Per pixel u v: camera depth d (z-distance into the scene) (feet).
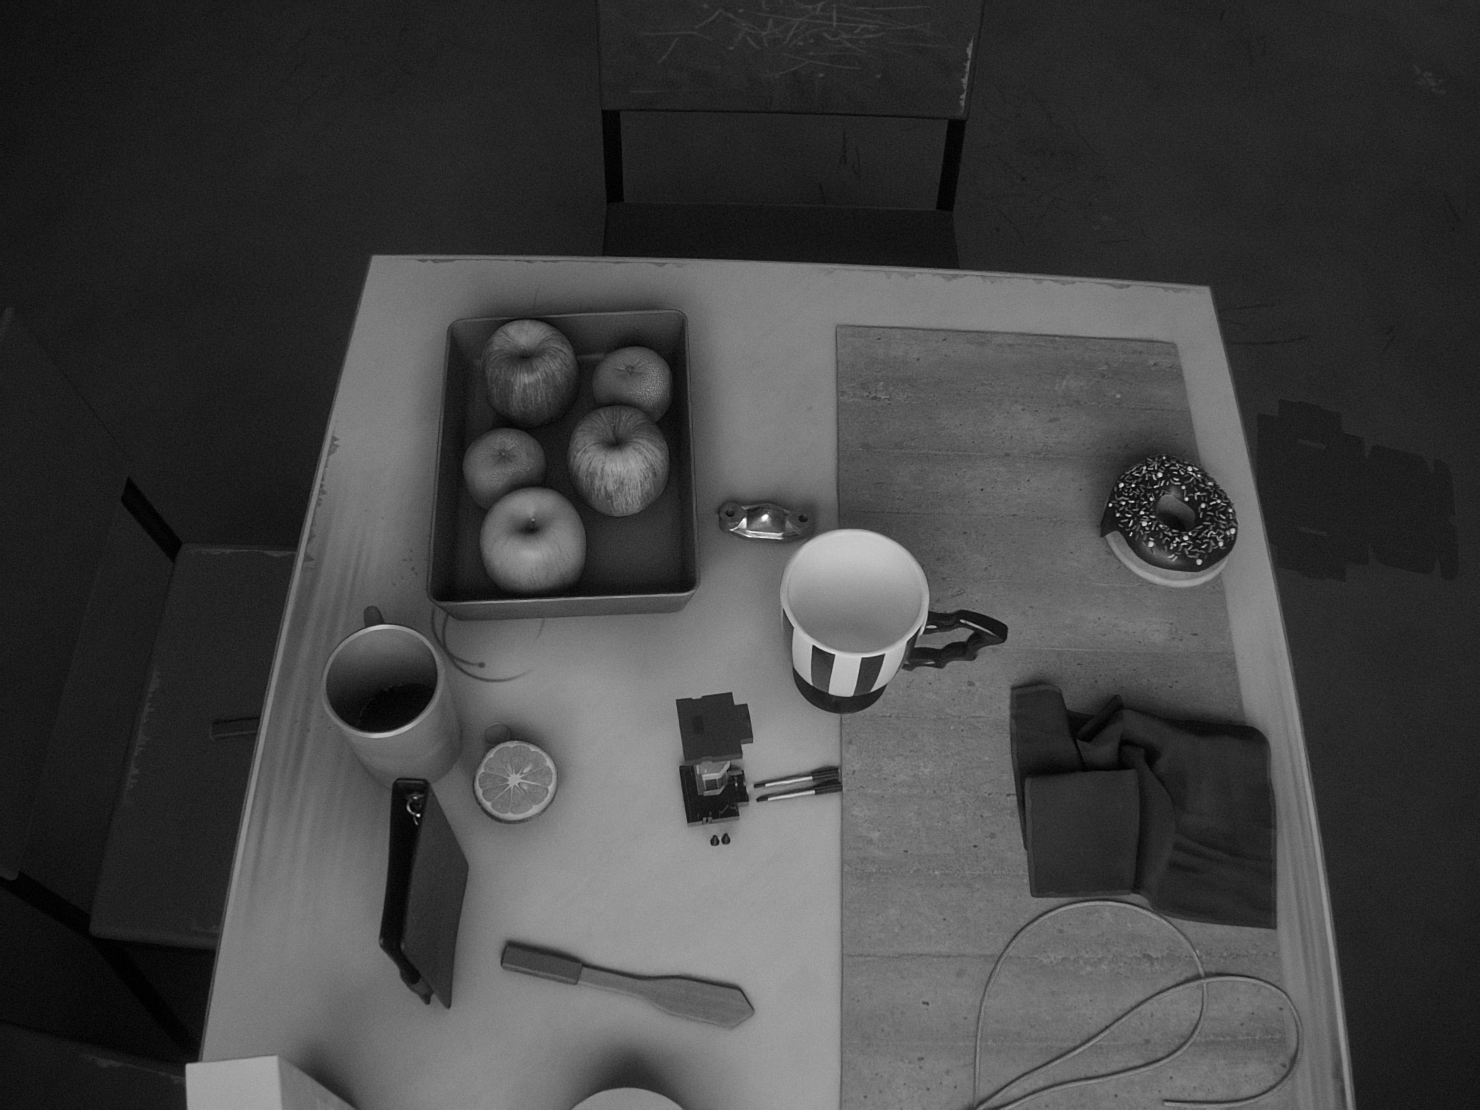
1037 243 7.253
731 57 4.693
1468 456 6.555
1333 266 7.243
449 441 3.318
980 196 7.438
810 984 2.731
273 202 7.378
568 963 2.718
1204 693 3.077
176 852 3.826
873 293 3.725
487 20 8.264
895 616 2.990
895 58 4.681
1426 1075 4.911
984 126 7.761
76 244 7.229
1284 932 2.782
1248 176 7.615
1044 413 3.500
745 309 3.686
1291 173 7.649
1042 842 2.864
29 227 7.315
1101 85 8.011
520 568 3.030
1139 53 8.207
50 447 3.571
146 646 5.882
